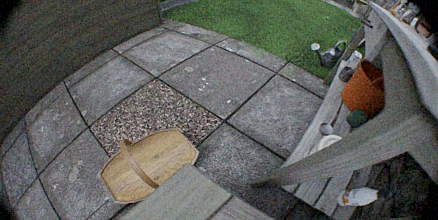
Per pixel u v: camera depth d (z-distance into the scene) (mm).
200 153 817
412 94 84
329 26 1870
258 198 687
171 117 935
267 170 767
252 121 926
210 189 233
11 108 772
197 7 1942
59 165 718
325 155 226
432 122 59
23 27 528
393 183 324
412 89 86
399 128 94
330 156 205
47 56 896
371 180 464
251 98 1022
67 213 555
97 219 574
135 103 990
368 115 565
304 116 949
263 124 916
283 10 2076
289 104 999
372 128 139
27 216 443
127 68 1188
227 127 903
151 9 1422
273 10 2036
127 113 946
